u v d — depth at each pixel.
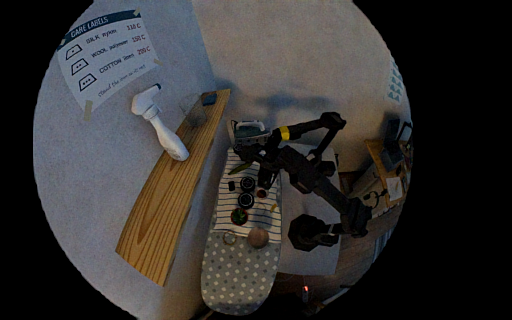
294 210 0.634
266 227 0.526
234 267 0.432
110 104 0.223
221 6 0.480
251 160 0.363
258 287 0.343
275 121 0.996
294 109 0.870
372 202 0.672
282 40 0.558
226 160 0.867
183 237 0.478
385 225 0.523
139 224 0.236
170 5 0.336
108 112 0.220
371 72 0.435
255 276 0.384
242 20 0.526
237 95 0.901
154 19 0.290
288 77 0.712
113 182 0.231
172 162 0.351
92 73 0.165
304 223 0.510
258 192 0.631
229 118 1.082
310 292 0.551
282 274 0.816
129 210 0.263
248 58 0.688
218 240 0.534
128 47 0.236
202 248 0.642
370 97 0.560
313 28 0.444
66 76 0.105
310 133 0.992
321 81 0.657
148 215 0.249
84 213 0.148
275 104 0.882
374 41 0.251
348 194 1.075
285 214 0.635
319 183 0.250
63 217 0.094
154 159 0.362
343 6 0.225
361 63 0.442
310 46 0.529
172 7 0.351
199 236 0.618
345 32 0.363
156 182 0.313
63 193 0.111
